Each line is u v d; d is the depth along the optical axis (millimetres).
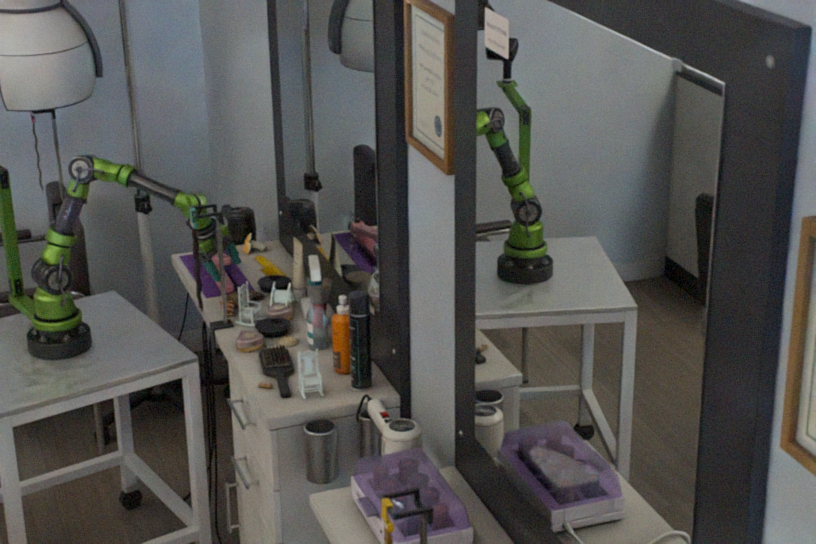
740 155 1941
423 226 3273
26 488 4445
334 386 3582
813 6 1796
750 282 1963
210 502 4716
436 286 3250
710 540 2177
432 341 3333
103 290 5522
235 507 4685
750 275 1961
